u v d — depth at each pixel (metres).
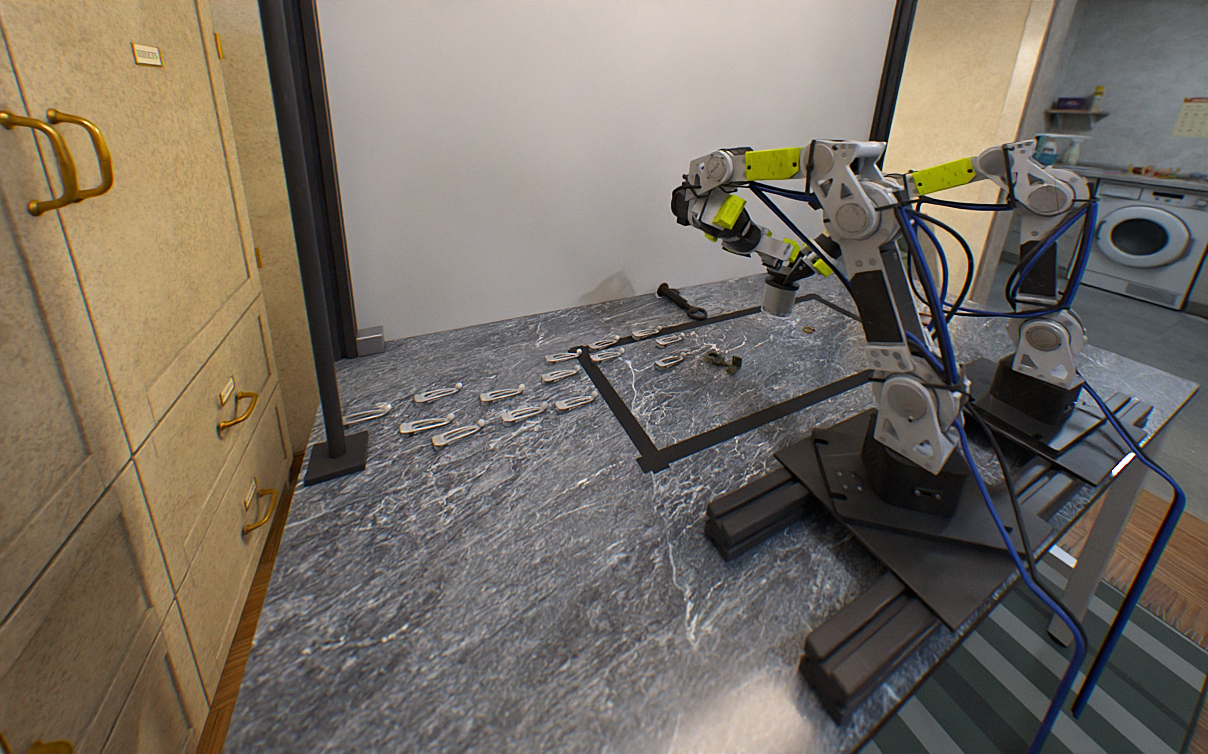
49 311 0.488
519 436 0.585
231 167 0.984
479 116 0.766
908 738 0.824
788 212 1.226
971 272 0.469
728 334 0.887
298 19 0.594
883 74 1.260
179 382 0.724
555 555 0.434
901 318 0.449
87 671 0.510
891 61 1.245
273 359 1.154
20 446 0.449
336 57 0.648
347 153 0.686
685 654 0.361
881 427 0.459
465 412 0.623
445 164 0.760
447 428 0.591
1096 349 0.917
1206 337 2.599
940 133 1.834
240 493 0.925
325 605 0.380
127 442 0.595
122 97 0.645
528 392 0.674
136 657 0.581
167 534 0.664
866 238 0.467
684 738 0.313
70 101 0.547
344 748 0.299
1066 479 0.518
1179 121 3.298
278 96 0.407
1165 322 2.777
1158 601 1.100
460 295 0.833
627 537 0.457
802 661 0.350
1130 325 2.701
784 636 0.378
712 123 1.016
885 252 0.464
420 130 0.727
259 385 1.066
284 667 0.338
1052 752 0.817
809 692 0.342
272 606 0.377
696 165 0.624
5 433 0.435
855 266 0.471
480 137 0.776
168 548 0.664
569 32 0.804
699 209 0.633
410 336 0.807
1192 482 1.490
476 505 0.482
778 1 1.017
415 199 0.751
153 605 0.623
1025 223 0.592
